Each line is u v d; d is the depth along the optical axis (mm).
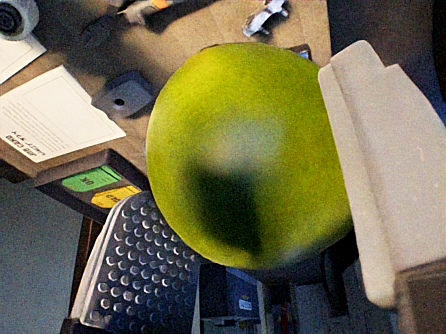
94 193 582
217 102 63
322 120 62
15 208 1383
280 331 7188
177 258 98
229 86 63
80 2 243
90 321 67
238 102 61
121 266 80
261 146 59
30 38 264
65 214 1740
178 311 88
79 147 441
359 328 2510
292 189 60
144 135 434
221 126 61
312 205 61
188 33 288
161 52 307
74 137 418
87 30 262
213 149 61
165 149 69
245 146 60
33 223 1480
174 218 73
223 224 64
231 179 60
